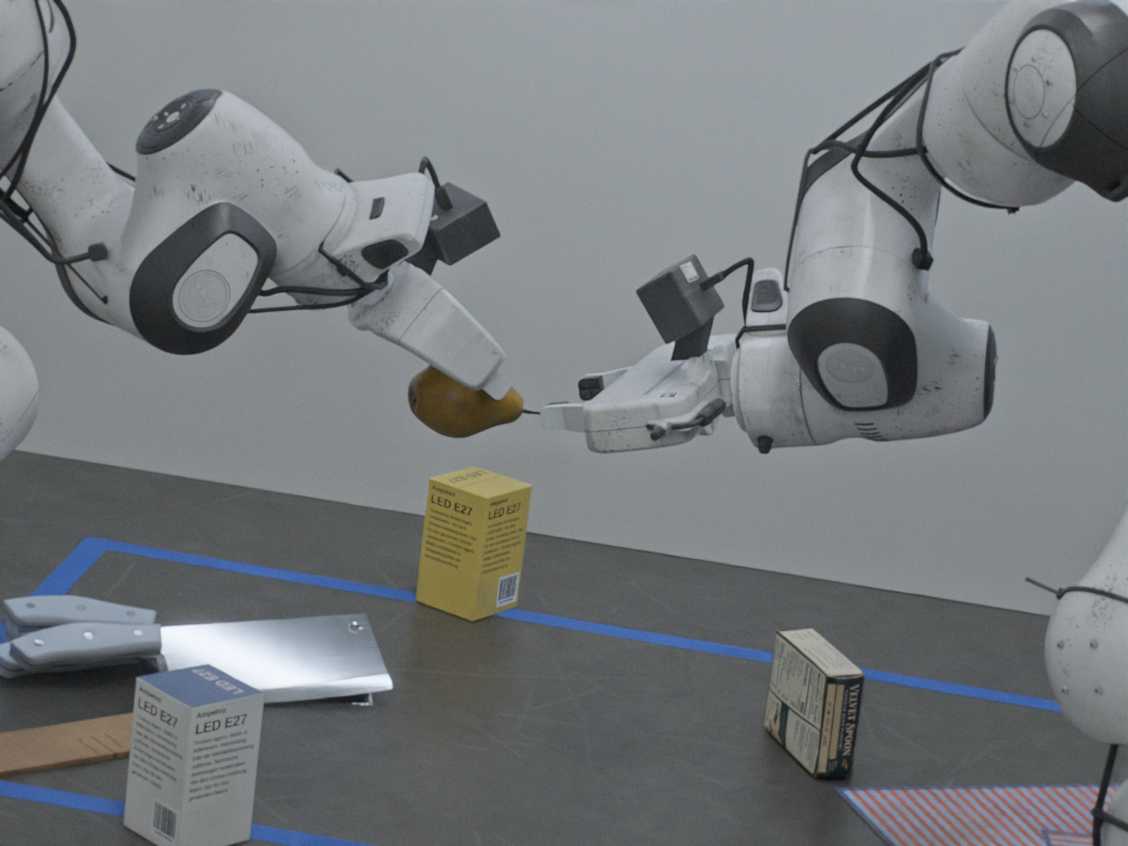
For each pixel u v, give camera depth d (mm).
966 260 2967
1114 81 1839
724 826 2467
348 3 2991
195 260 2232
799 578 3062
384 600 2865
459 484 2833
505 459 3083
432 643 2775
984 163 2040
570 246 3019
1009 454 3008
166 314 2237
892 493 3035
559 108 2987
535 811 2452
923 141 2211
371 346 3074
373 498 3113
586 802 2480
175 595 2813
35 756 2428
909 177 2257
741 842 2442
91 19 3032
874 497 3038
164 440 3129
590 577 2992
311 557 2953
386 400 3085
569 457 3073
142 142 2256
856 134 2952
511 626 2839
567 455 3073
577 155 2996
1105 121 1842
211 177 2241
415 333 2290
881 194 2199
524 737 2593
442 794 2462
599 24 2962
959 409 2278
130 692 2585
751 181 2978
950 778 2618
